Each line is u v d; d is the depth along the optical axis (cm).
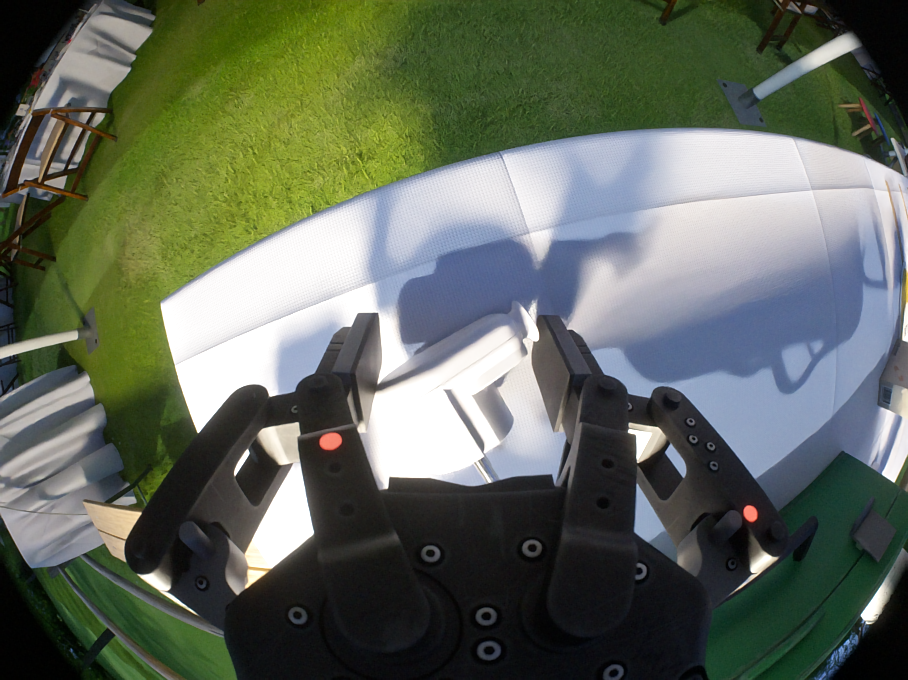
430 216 13.0
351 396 8.9
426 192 12.8
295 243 13.4
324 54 78.0
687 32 66.8
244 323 14.0
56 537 40.3
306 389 7.9
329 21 75.5
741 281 12.4
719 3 57.5
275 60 78.5
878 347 11.5
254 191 85.7
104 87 67.2
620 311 13.0
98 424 96.6
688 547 5.2
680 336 13.0
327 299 13.6
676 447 6.9
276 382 14.3
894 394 8.9
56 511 50.0
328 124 82.0
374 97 80.2
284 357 14.1
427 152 82.2
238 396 7.2
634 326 13.1
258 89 80.4
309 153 83.5
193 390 14.7
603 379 8.3
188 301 14.0
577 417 7.9
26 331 110.2
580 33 72.7
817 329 12.2
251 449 7.6
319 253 13.4
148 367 94.5
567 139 12.4
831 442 13.0
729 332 12.8
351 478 5.3
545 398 11.1
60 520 49.3
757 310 12.5
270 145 83.3
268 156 84.0
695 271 12.6
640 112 74.4
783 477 13.6
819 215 11.1
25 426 45.8
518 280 13.1
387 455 14.4
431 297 13.4
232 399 7.3
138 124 82.6
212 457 5.7
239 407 7.1
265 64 78.7
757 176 11.5
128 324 95.0
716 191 11.9
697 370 13.1
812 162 10.5
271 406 7.7
